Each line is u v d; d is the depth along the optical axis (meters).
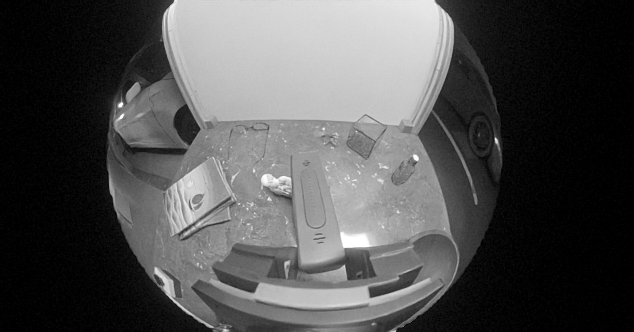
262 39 0.293
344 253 0.107
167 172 1.190
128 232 0.516
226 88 0.408
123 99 0.602
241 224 0.286
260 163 0.390
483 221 0.523
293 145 0.427
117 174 1.078
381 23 0.228
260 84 0.400
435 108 1.860
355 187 0.337
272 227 0.284
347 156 0.396
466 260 0.361
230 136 0.443
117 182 0.958
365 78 0.360
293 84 0.398
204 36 0.259
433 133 1.451
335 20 0.247
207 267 0.211
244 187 0.345
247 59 0.336
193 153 0.422
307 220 0.136
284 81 0.391
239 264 0.051
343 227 0.279
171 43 0.215
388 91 0.379
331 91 0.407
